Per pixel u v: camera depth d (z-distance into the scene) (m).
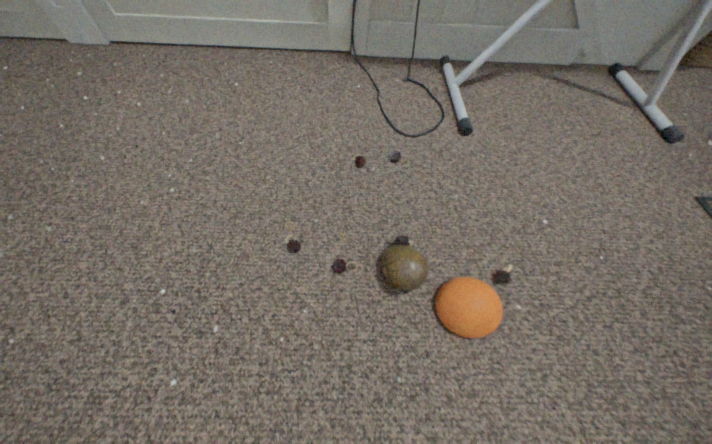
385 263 0.421
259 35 0.765
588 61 0.818
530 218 0.531
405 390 0.378
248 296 0.436
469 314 0.375
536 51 0.783
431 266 0.473
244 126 0.635
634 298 0.456
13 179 0.536
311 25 0.740
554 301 0.449
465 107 0.698
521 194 0.560
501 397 0.378
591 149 0.635
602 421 0.367
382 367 0.391
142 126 0.623
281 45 0.789
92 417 0.351
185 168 0.565
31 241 0.471
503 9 0.699
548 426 0.363
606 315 0.440
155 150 0.588
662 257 0.497
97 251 0.466
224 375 0.380
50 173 0.547
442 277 0.463
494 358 0.402
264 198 0.534
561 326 0.429
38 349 0.388
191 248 0.475
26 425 0.345
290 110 0.669
